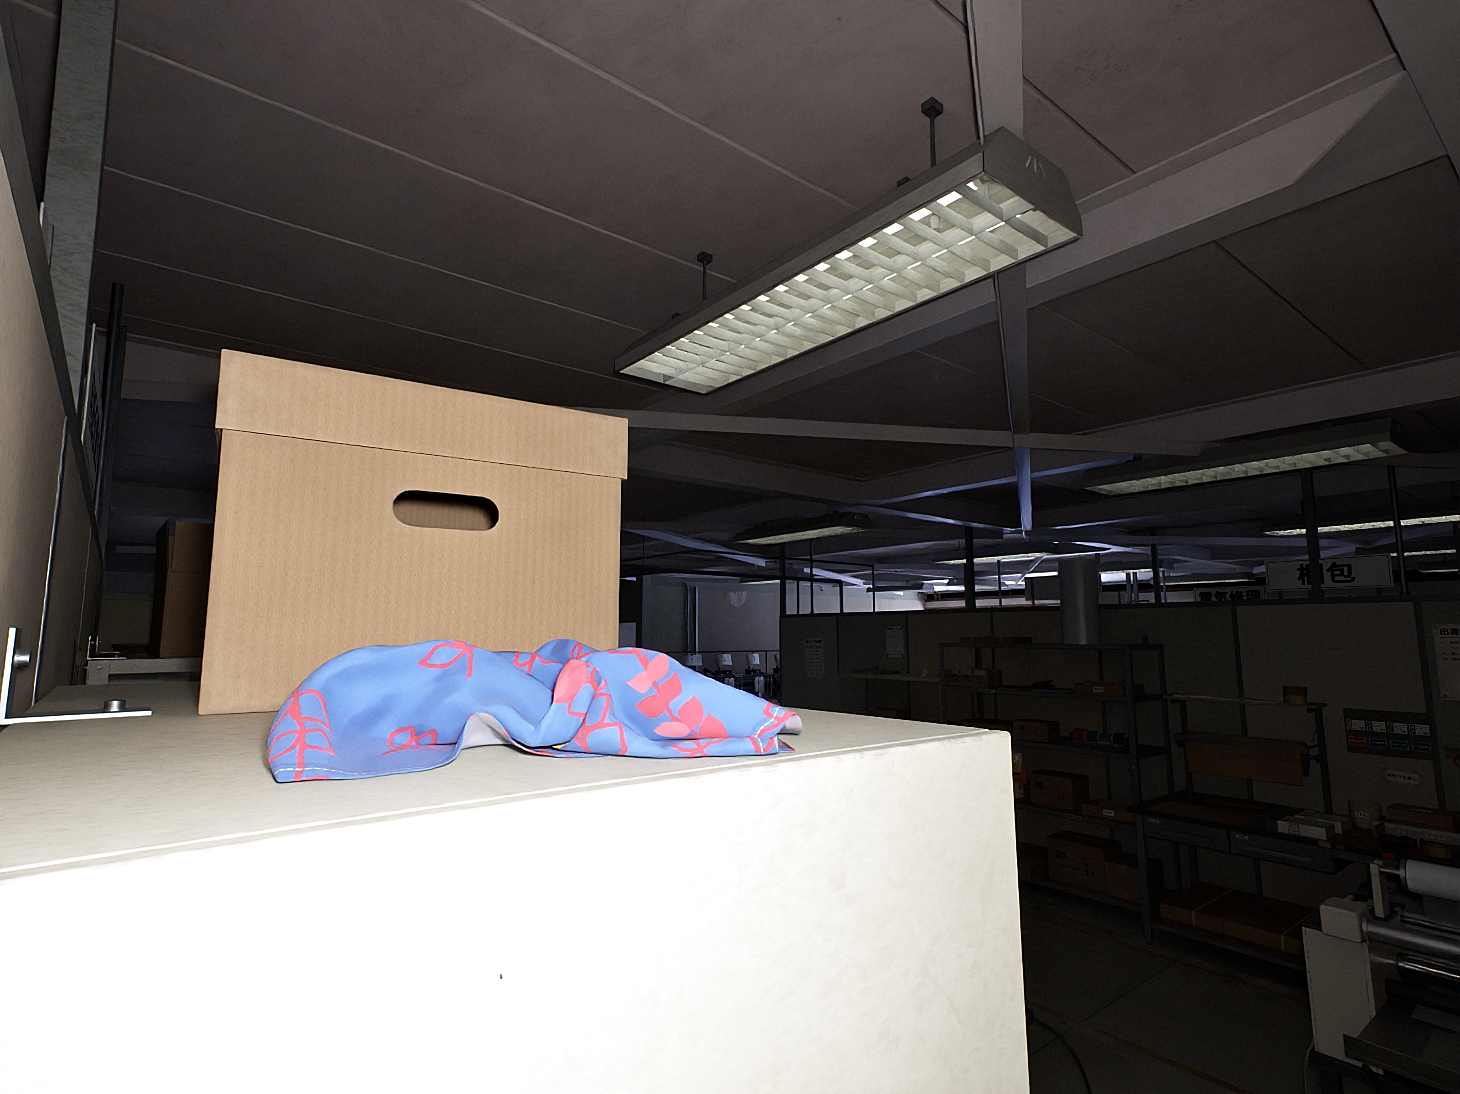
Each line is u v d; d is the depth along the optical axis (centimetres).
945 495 625.2
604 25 146.1
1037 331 291.3
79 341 93.8
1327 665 466.4
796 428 339.8
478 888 23.2
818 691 799.0
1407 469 503.0
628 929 26.3
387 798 24.9
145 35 150.0
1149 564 924.0
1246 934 427.4
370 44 151.2
